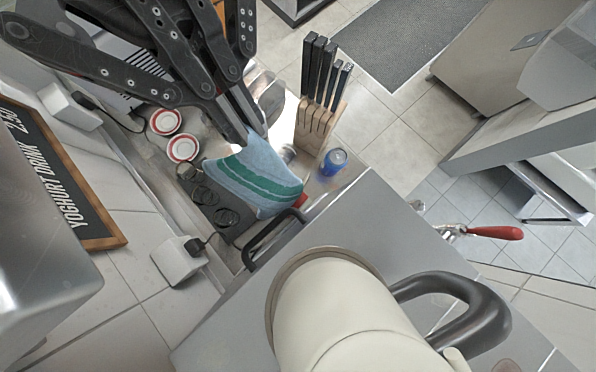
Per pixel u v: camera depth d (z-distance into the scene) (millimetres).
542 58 853
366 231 204
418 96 1702
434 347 101
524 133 995
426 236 202
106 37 477
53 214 57
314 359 91
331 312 111
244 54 111
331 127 431
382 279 192
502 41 1205
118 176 474
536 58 867
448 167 1498
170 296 335
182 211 594
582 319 355
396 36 1839
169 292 340
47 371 165
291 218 600
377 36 1839
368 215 207
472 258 1419
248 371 178
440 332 105
